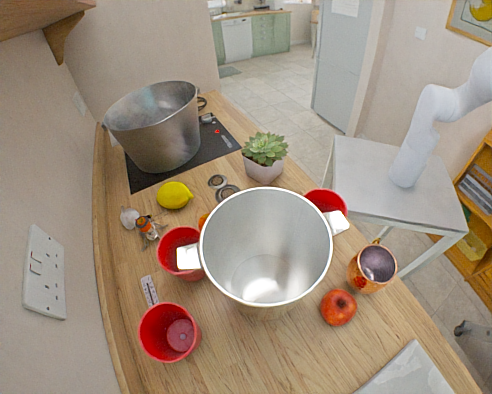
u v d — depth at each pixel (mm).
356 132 1982
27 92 353
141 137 552
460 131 1109
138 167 727
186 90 707
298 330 386
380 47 1327
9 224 226
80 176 556
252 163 590
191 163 711
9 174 255
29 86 365
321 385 312
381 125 1782
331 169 901
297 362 346
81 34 607
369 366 319
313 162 1960
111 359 313
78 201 492
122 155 790
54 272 281
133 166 733
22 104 328
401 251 1338
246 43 3673
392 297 397
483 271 946
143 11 665
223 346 378
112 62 751
